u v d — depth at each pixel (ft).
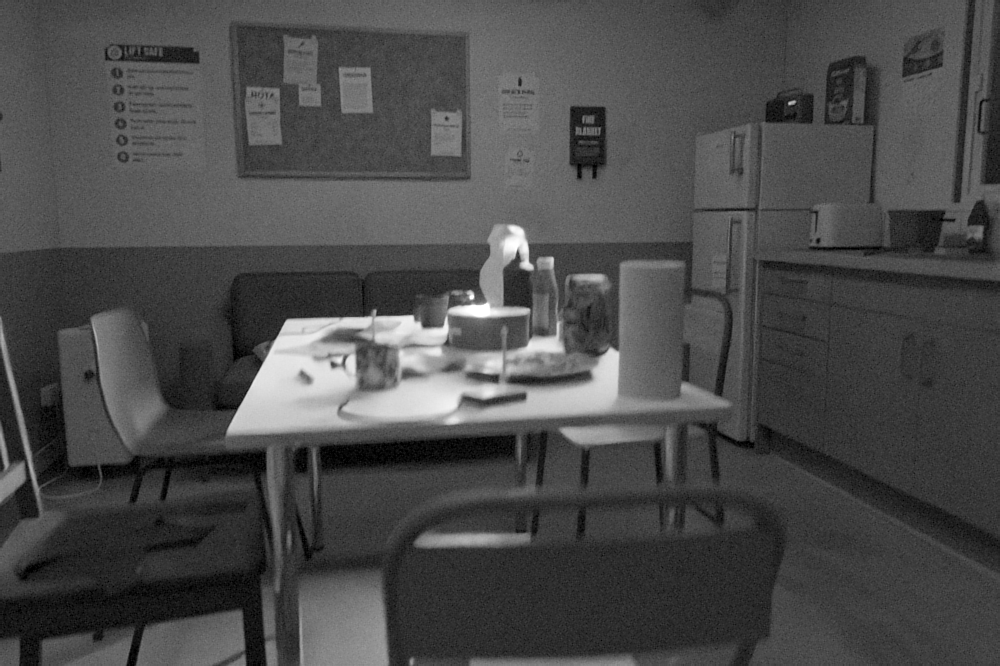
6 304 10.218
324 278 12.299
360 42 12.696
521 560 2.483
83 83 12.014
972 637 6.661
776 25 14.143
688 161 14.157
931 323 8.224
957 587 7.567
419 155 13.130
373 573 7.906
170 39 12.175
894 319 8.773
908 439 8.620
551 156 13.638
